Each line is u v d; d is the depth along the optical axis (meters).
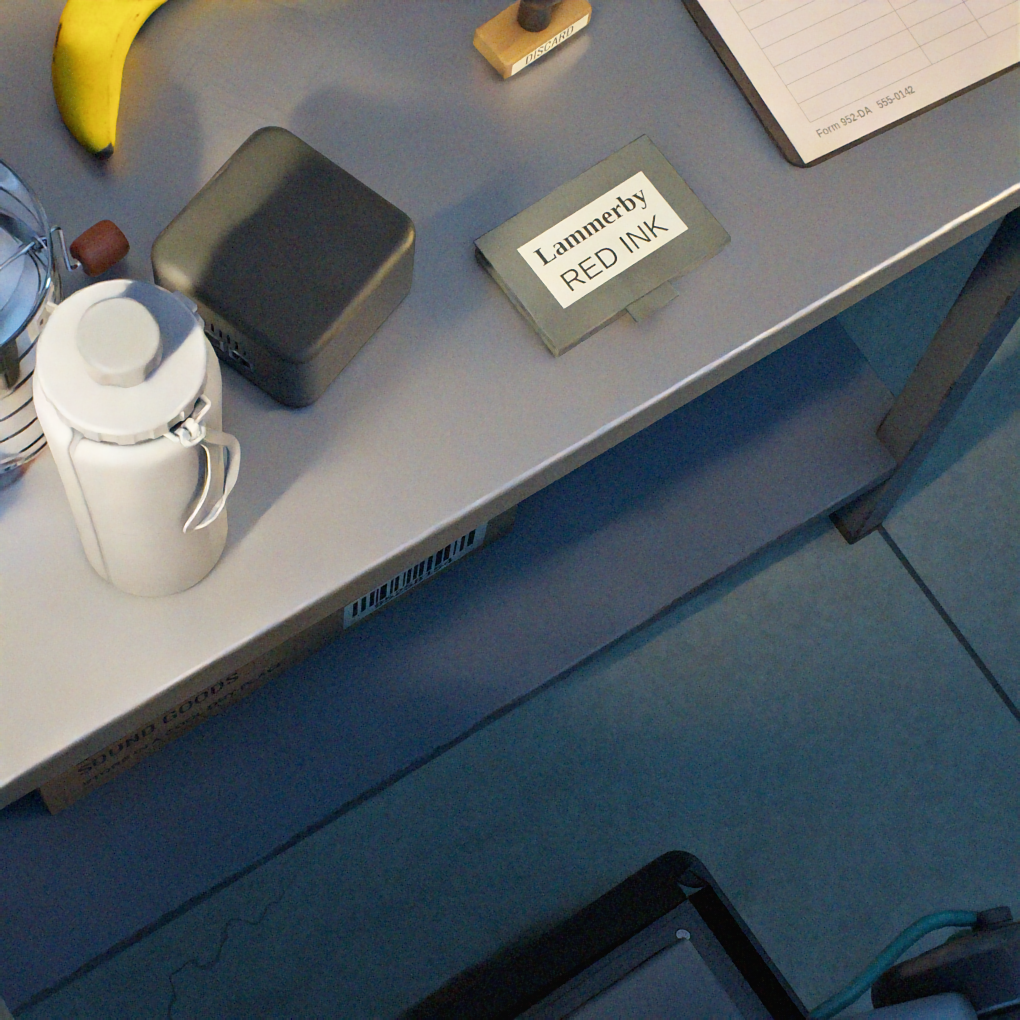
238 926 1.972
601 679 2.070
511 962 1.799
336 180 1.166
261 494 1.171
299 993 1.957
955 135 1.271
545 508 1.907
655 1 1.286
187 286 1.143
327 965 1.967
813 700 2.078
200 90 1.246
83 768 1.732
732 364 1.227
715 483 1.925
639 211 1.223
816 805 2.045
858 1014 0.807
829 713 2.075
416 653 1.857
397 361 1.201
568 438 1.194
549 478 1.208
